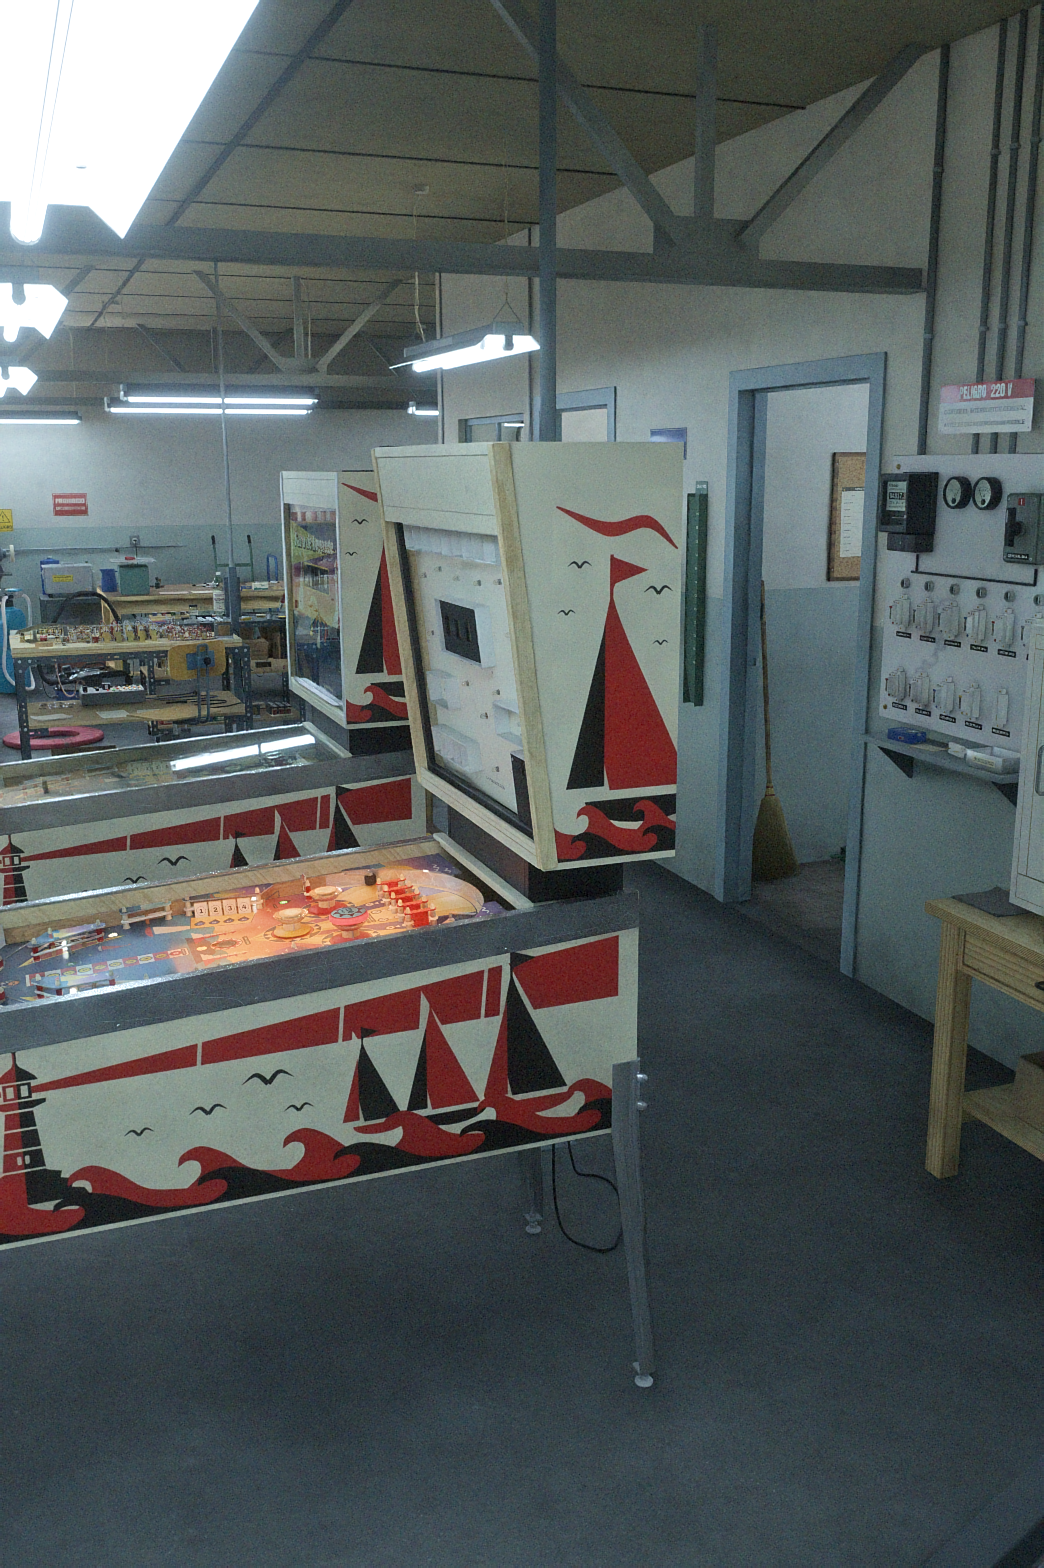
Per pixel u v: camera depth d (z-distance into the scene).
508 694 2.473
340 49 4.005
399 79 4.321
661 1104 3.893
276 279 8.904
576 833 2.336
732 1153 3.614
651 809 2.379
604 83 4.374
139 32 1.156
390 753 3.738
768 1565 2.261
